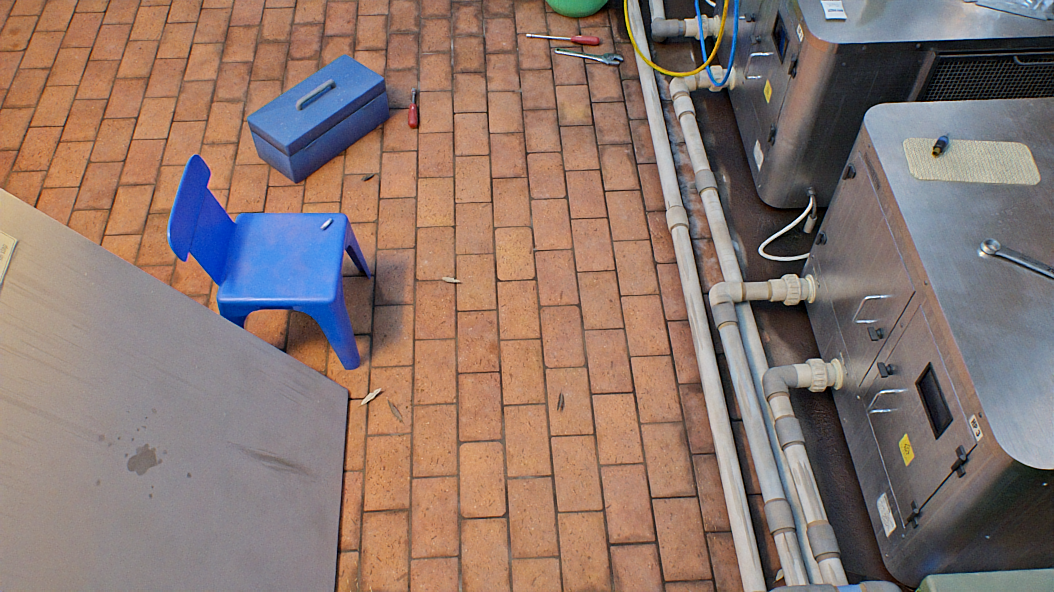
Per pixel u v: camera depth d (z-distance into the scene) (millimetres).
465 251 2726
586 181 2904
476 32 3362
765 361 2437
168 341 1958
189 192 2209
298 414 2216
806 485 2145
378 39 3335
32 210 1794
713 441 2343
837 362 2346
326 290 2279
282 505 2056
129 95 3145
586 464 2303
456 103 3125
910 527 1981
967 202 1972
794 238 2759
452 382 2448
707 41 3332
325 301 2263
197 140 3012
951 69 2382
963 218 1944
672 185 2808
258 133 2836
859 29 2337
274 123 2814
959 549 1897
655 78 3208
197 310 2065
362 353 2505
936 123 2124
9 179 2901
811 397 2422
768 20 2661
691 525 2205
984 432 1662
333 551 2138
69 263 1820
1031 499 1700
